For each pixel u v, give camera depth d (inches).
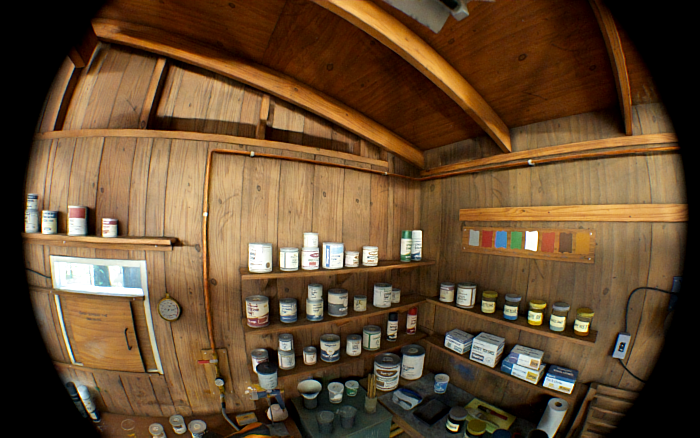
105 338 26.03
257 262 38.88
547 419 24.93
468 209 51.76
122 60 28.46
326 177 51.30
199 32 31.50
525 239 40.01
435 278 60.38
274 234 45.58
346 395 48.39
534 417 30.97
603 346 23.55
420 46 28.53
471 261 51.28
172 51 31.17
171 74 35.56
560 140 33.24
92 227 26.60
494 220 45.97
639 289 19.57
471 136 50.72
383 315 59.96
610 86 19.76
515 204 42.36
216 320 39.18
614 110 22.77
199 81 39.10
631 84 16.34
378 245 58.66
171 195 35.20
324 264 47.10
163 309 33.48
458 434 32.99
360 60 36.85
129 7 20.19
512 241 42.48
